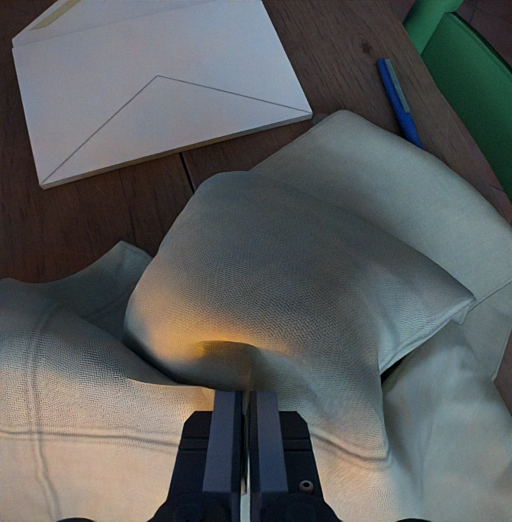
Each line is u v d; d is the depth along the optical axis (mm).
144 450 125
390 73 260
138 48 262
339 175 243
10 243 231
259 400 103
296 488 80
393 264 139
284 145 255
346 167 242
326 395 101
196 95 255
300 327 95
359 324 101
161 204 241
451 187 228
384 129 261
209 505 70
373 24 283
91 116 248
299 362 99
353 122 244
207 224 123
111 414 121
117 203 240
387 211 238
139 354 135
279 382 118
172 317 109
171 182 245
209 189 137
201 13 272
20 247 230
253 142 254
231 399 103
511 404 220
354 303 104
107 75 256
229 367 118
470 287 228
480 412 188
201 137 247
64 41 261
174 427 120
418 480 129
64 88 252
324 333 95
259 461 82
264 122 252
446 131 263
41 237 232
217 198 131
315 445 116
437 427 175
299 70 270
